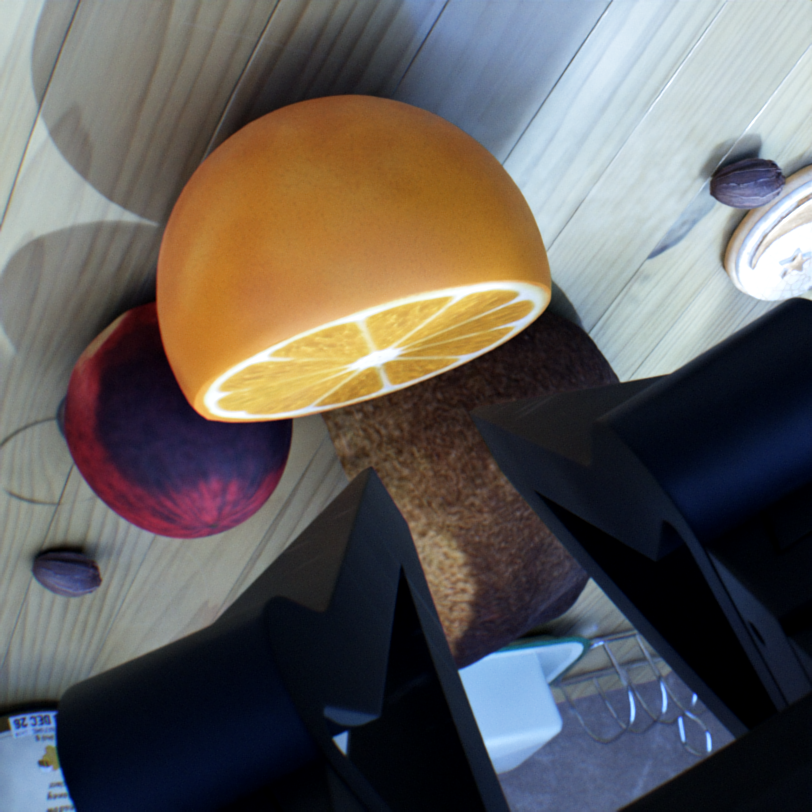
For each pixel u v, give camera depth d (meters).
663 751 0.844
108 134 0.268
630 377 0.478
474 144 0.271
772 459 0.079
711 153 0.399
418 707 0.108
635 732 0.698
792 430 0.080
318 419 0.391
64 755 0.065
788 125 0.411
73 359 0.312
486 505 0.349
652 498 0.081
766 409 0.080
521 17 0.314
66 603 0.392
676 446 0.079
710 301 0.467
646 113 0.368
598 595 0.641
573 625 0.658
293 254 0.229
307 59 0.286
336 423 0.347
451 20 0.302
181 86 0.271
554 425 0.116
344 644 0.087
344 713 0.078
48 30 0.240
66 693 0.070
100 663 0.435
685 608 0.112
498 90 0.328
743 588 0.070
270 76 0.284
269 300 0.227
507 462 0.138
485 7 0.305
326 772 0.066
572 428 0.111
